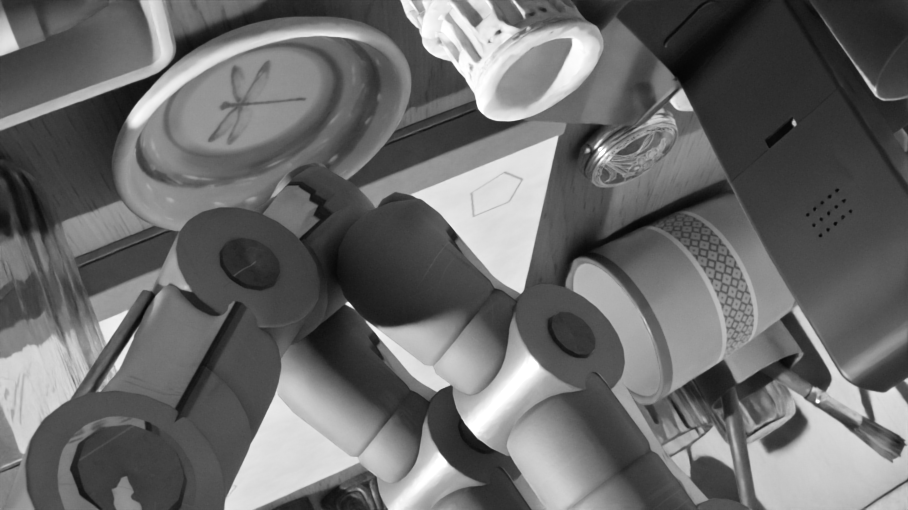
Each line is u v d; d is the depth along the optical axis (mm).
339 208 142
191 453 106
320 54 324
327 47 321
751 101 345
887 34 366
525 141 415
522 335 126
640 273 549
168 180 336
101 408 104
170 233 376
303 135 356
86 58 268
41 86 263
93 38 271
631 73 352
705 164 570
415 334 130
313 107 347
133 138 293
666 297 544
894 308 298
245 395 117
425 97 389
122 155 297
